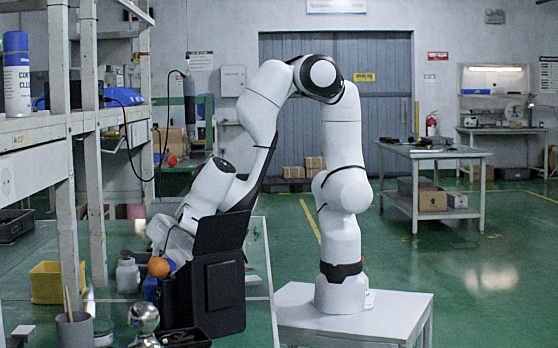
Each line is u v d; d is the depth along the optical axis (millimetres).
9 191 1101
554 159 9591
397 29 9795
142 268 1924
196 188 1594
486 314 3818
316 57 1642
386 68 10138
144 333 1105
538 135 10040
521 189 8681
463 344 3370
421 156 5847
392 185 9387
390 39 10092
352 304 1775
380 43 10096
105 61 2806
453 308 3963
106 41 2796
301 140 10251
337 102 1712
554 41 9864
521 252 5268
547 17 9816
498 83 9927
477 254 5272
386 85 10177
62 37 1482
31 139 1261
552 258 5023
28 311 1637
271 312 1623
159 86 9817
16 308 1659
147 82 2782
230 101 9871
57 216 1532
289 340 1701
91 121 1763
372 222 6750
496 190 8658
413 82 10008
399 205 6595
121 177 2873
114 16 9675
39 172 1299
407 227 6447
